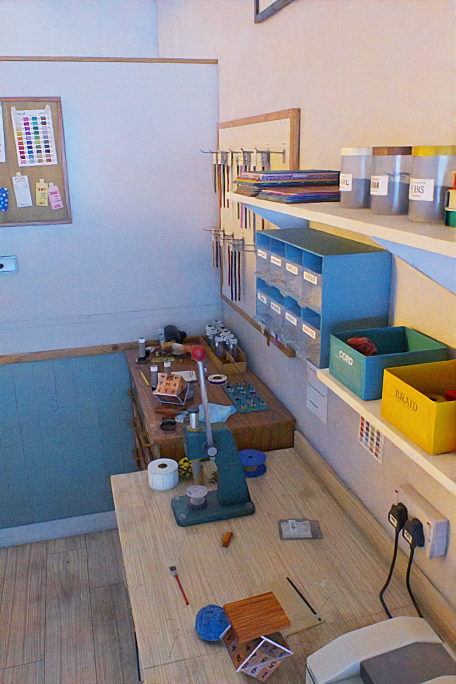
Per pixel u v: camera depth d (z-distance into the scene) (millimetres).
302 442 1841
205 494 1551
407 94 1141
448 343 1096
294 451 1895
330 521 1533
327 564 1372
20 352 2542
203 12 2552
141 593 1291
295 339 1447
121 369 2686
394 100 1187
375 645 966
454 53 993
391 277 1269
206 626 1136
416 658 980
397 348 1217
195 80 2408
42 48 3514
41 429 2667
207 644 1152
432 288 1128
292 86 1686
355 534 1478
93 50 3593
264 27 1854
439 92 1044
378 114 1252
